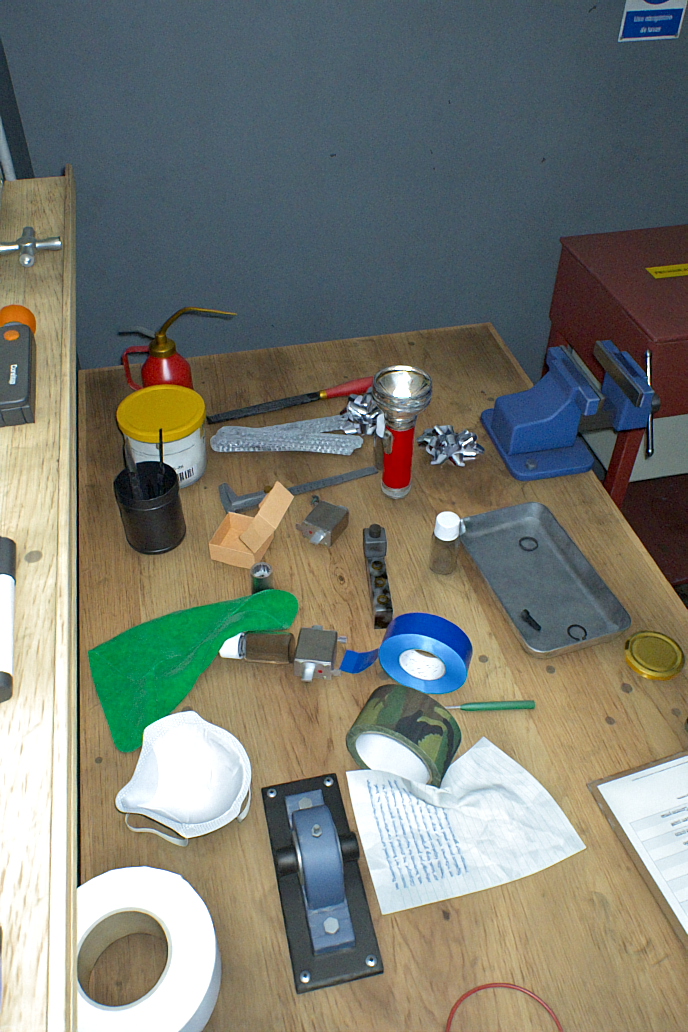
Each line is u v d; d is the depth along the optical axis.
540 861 0.836
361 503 1.218
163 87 1.543
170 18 1.472
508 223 1.881
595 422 1.290
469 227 1.867
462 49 1.614
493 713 0.962
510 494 1.233
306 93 1.605
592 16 1.626
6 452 0.705
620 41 1.668
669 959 0.772
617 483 1.821
